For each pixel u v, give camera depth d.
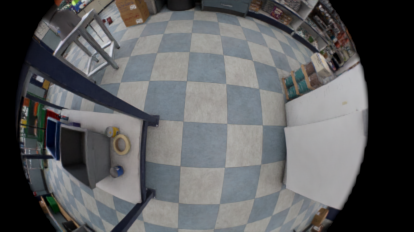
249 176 0.612
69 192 0.502
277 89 0.747
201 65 0.789
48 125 0.338
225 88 0.746
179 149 0.664
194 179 0.621
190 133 0.684
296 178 0.397
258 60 0.809
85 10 0.842
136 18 0.871
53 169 0.540
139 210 0.366
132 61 0.819
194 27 0.903
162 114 0.712
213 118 0.702
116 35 0.946
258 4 0.812
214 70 0.778
